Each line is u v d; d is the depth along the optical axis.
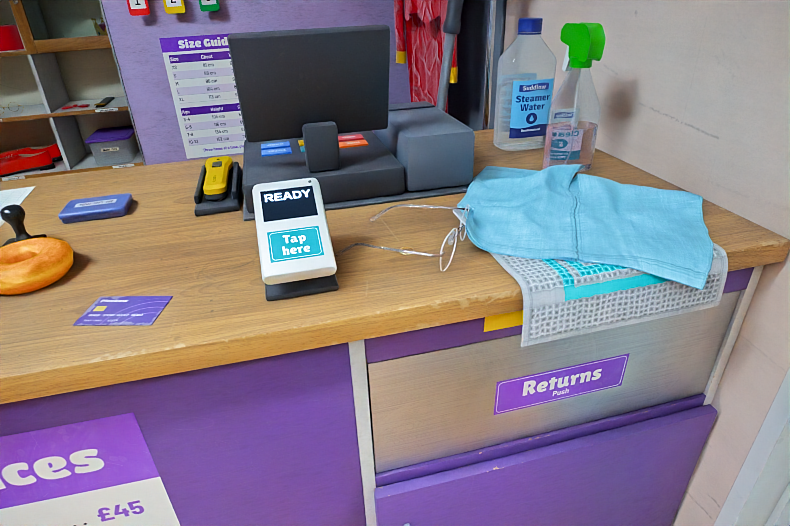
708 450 0.819
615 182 0.773
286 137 0.733
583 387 0.696
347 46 0.666
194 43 1.693
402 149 0.767
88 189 0.872
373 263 0.605
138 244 0.673
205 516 0.626
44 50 2.325
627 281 0.571
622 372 0.702
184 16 1.648
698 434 0.791
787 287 0.644
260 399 0.559
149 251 0.653
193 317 0.517
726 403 0.769
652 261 0.577
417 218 0.716
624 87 0.888
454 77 1.322
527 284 0.548
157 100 1.747
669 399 0.764
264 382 0.549
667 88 0.792
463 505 0.720
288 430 0.592
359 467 0.654
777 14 0.601
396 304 0.526
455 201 0.766
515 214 0.681
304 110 0.712
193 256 0.637
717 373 0.758
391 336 0.563
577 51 0.776
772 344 0.677
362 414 0.610
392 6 1.793
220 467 0.593
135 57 1.668
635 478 0.806
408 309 0.522
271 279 0.516
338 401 0.589
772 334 0.675
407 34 1.684
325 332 0.508
